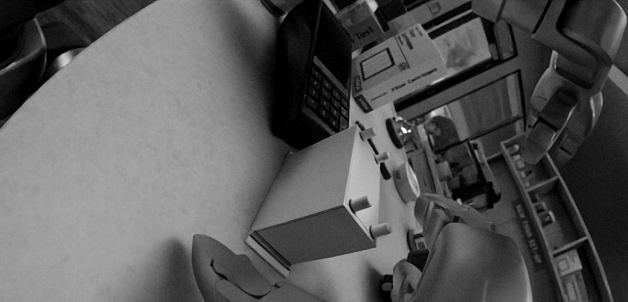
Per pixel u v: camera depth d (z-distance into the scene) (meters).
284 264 0.174
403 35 0.512
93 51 0.113
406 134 0.626
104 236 0.091
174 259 0.116
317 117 0.231
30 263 0.059
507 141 1.852
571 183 2.963
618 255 1.700
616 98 1.393
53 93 0.089
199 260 0.097
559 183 1.405
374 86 0.470
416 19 2.585
